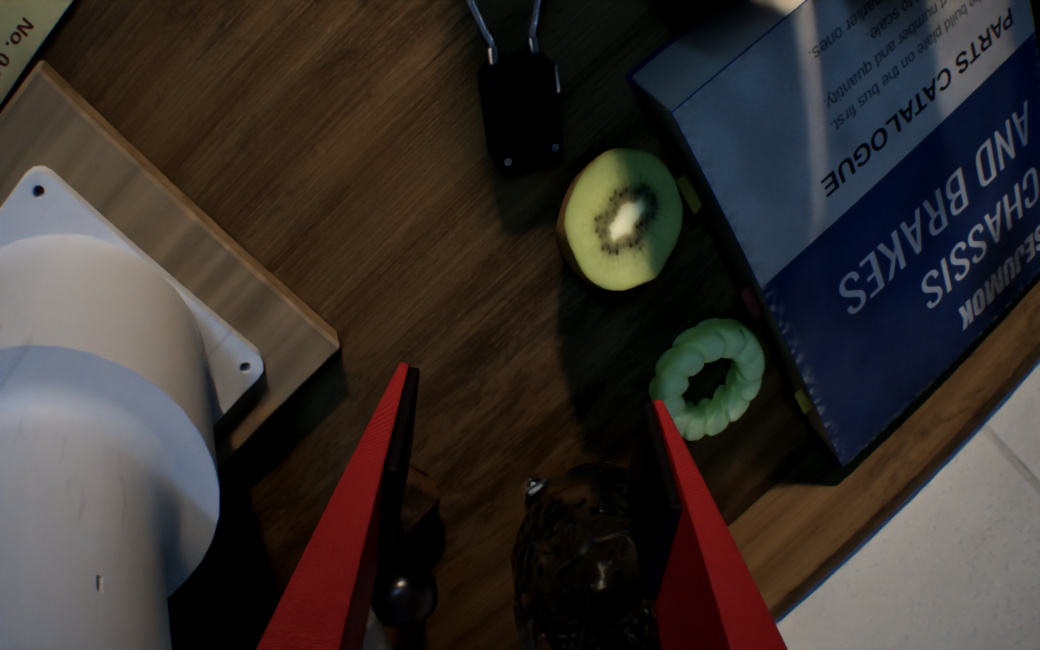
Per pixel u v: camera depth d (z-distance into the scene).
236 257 0.327
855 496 0.513
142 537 0.237
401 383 0.143
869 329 0.444
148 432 0.264
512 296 0.401
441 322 0.394
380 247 0.363
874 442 0.524
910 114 0.376
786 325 0.416
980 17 0.361
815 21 0.330
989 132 0.404
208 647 0.451
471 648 0.532
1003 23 0.368
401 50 0.322
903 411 0.500
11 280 0.260
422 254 0.372
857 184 0.386
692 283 0.437
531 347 0.420
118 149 0.287
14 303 0.249
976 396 0.492
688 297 0.441
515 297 0.402
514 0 0.327
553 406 0.446
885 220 0.405
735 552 0.112
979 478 0.491
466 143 0.353
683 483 0.127
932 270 0.441
